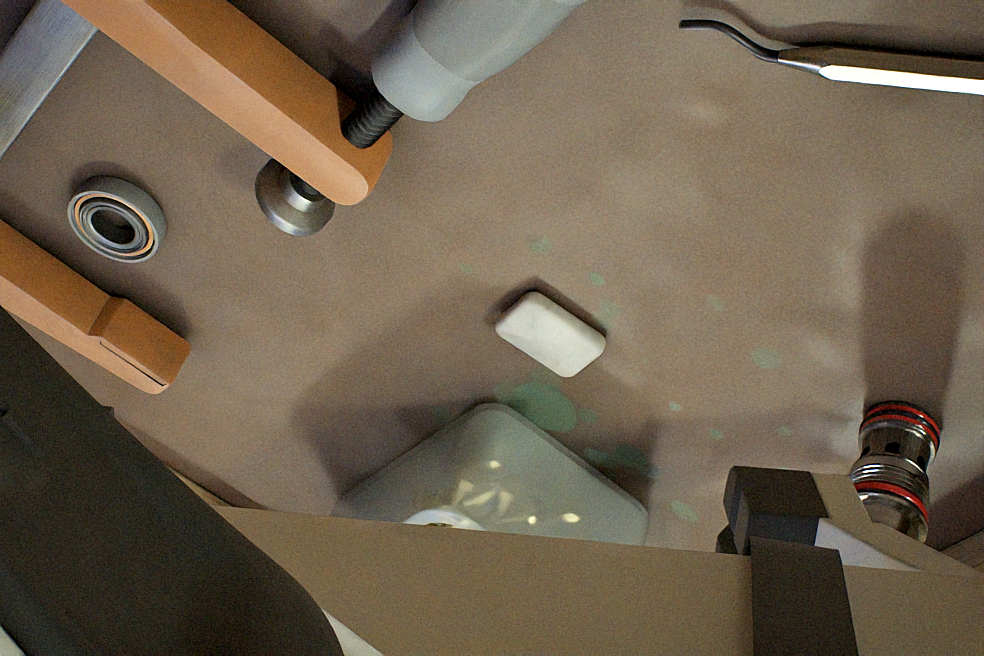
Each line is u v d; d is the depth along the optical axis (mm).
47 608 82
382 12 575
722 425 659
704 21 538
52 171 668
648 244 610
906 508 600
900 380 619
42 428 95
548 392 673
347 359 693
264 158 633
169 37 574
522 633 191
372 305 668
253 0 587
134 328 696
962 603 206
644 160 586
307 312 681
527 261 631
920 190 563
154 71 620
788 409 644
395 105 562
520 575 202
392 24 577
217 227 663
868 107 548
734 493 258
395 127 606
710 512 693
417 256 645
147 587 95
